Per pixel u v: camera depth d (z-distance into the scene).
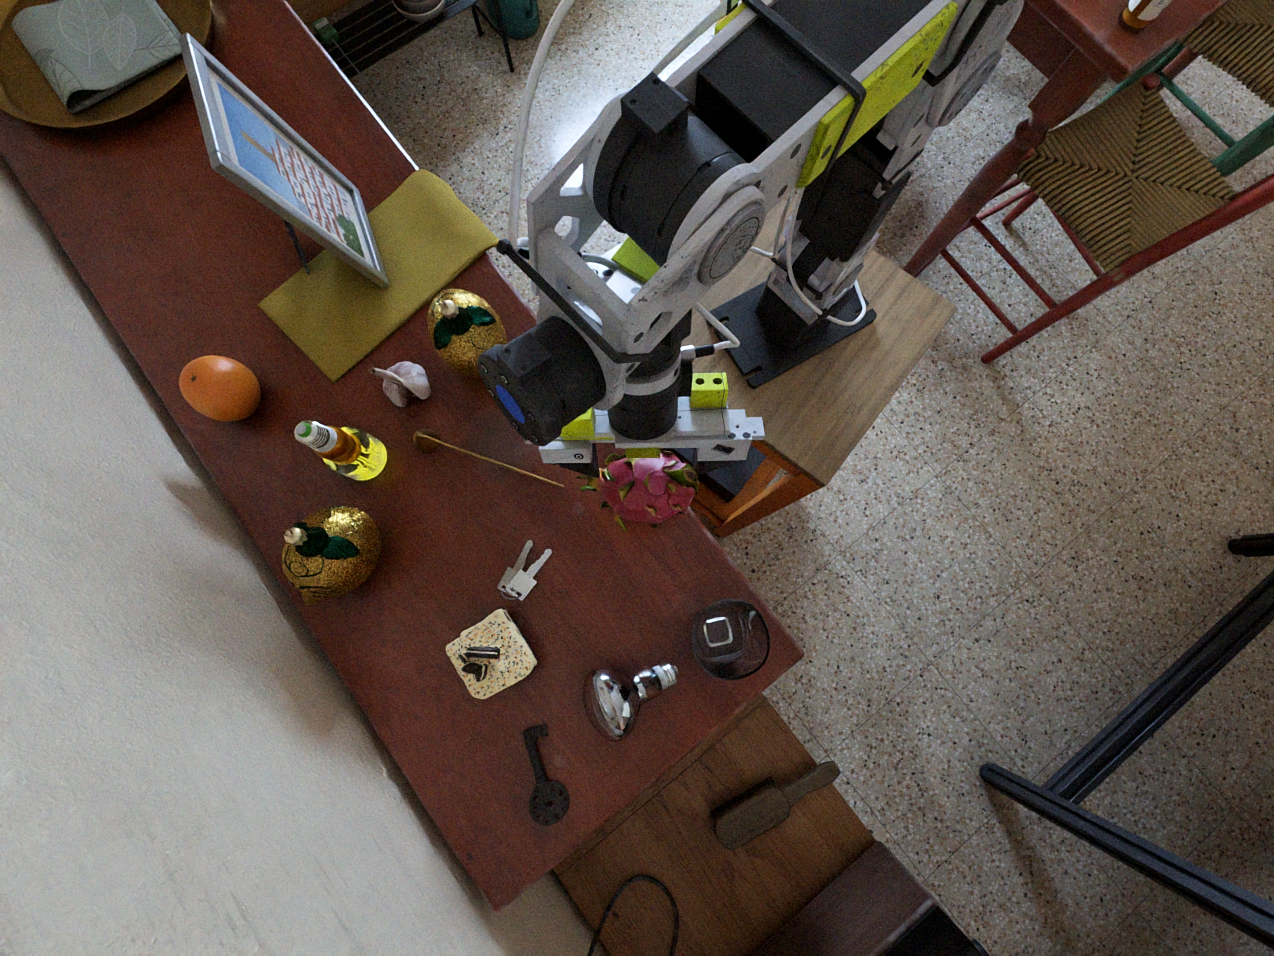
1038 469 1.482
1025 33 0.937
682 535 0.598
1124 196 1.122
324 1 1.694
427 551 0.592
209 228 0.661
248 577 0.574
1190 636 1.405
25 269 0.592
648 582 0.588
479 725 0.560
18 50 0.702
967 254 1.599
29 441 0.441
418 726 0.559
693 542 0.596
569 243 0.261
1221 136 1.514
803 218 0.470
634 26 1.735
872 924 0.588
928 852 1.307
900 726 1.358
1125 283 1.586
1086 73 0.885
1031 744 1.353
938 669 1.384
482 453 0.613
